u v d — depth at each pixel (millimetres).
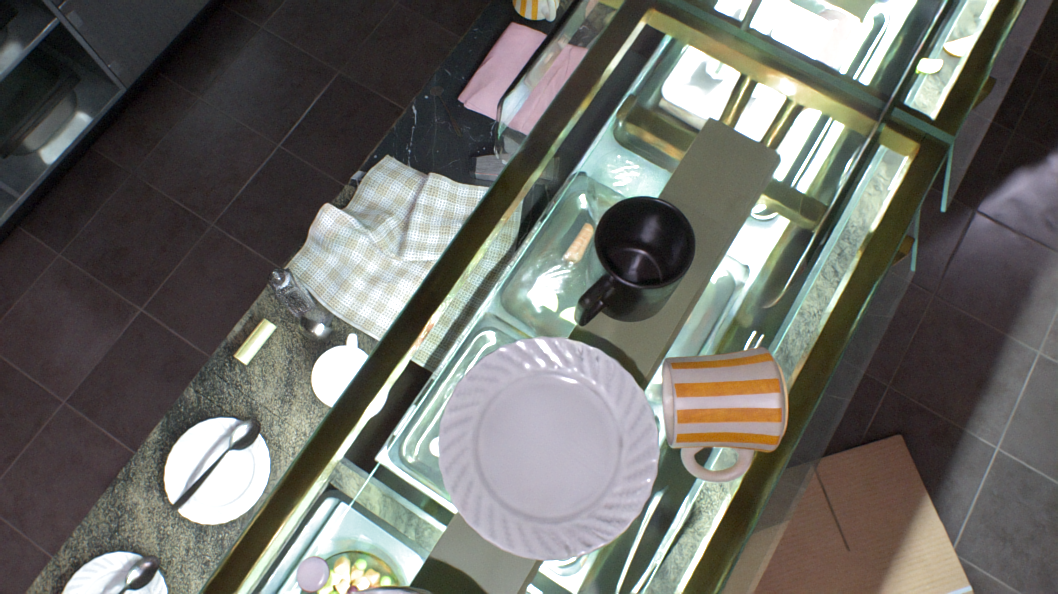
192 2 2397
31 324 2242
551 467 642
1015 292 2266
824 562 1929
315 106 2474
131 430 2143
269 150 2423
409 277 1315
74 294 2271
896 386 2177
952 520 2061
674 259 716
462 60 1467
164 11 2317
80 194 2376
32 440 2135
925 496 1980
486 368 659
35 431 2143
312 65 2524
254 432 1223
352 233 1309
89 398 2172
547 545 613
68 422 2150
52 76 2292
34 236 2331
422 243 1324
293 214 2353
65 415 2157
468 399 651
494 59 1442
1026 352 2208
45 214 2355
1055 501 2076
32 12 2027
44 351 2216
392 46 2547
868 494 1981
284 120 2458
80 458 2119
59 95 2209
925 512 1967
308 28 2570
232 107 2474
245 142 2433
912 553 1935
